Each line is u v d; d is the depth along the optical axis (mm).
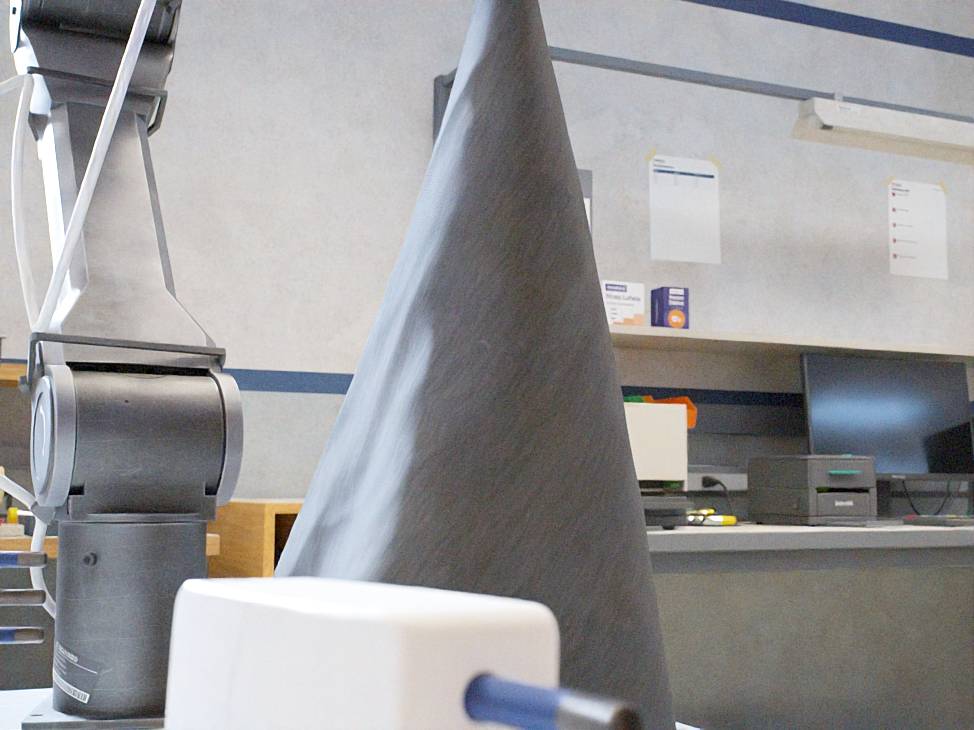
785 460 2917
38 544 595
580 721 99
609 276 3302
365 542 319
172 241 2831
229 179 2897
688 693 3307
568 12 3310
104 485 557
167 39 727
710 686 3337
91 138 674
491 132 349
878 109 3231
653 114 3397
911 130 3250
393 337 351
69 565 555
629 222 3340
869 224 3684
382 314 365
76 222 544
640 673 331
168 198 2835
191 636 139
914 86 3798
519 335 327
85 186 539
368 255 3025
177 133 2854
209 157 2881
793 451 3508
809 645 3481
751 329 3479
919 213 3766
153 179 681
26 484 2664
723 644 3364
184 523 565
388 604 117
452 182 350
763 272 3511
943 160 3446
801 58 3625
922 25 3831
